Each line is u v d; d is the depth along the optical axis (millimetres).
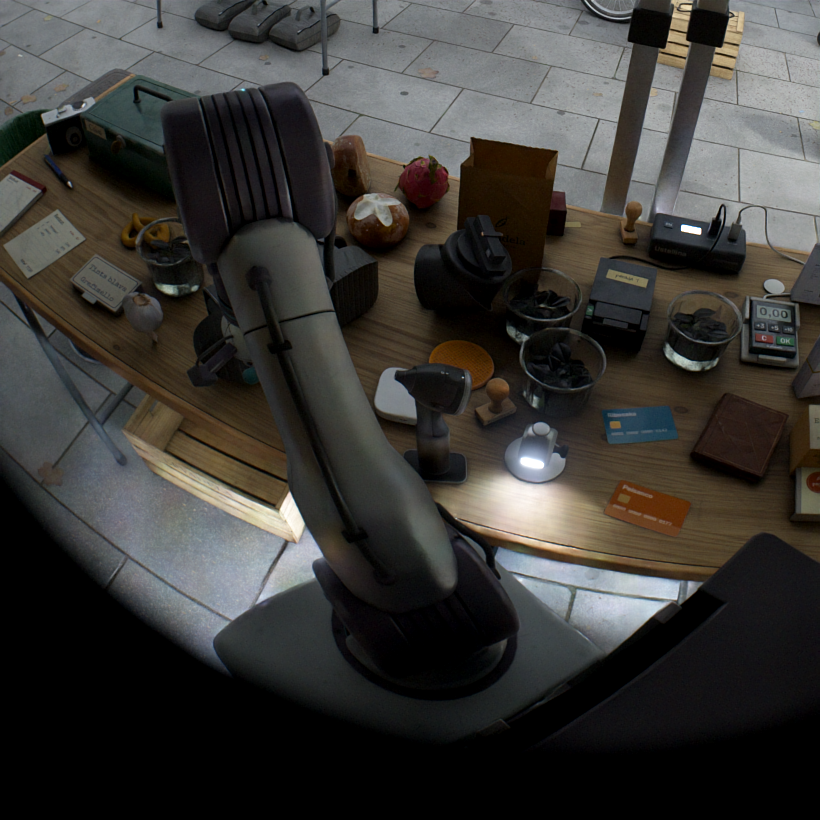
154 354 639
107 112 934
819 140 2941
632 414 722
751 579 172
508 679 301
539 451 607
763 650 141
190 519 935
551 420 701
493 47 3361
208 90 2553
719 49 3353
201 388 620
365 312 811
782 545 187
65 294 662
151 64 2646
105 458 976
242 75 2719
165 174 895
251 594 816
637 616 954
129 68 2573
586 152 2619
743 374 798
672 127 1107
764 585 169
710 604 228
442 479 591
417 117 2663
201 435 1148
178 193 266
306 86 2735
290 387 269
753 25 4188
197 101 300
